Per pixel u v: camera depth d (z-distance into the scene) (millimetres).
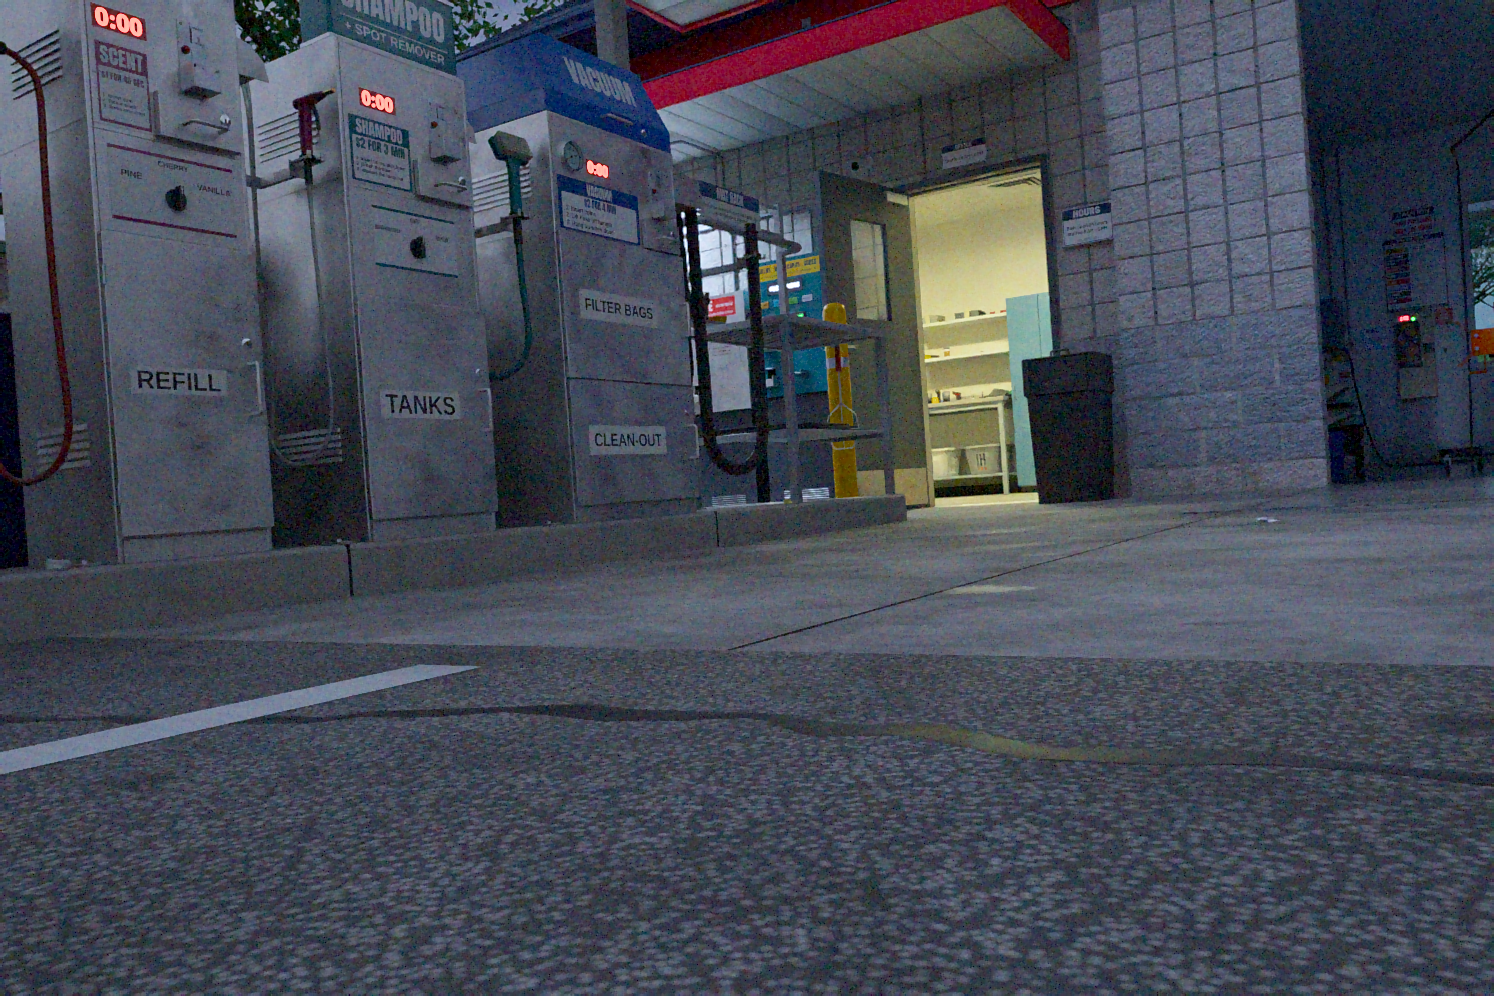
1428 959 384
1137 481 6472
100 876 584
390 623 1879
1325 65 10100
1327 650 1000
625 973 418
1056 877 486
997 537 3220
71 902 545
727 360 7797
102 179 2248
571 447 3357
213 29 2467
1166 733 733
